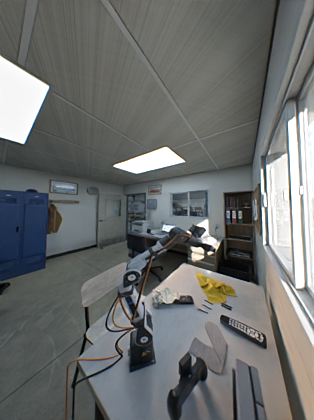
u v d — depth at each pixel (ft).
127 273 1.331
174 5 1.478
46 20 1.600
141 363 1.341
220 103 2.862
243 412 0.856
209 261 5.546
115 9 1.509
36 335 3.323
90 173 8.673
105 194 11.165
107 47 1.868
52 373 2.560
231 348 1.494
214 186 7.831
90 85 2.448
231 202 6.511
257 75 2.257
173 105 2.923
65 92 2.597
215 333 1.666
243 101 2.807
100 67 2.134
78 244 9.739
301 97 1.367
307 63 1.109
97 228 10.625
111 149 5.120
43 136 4.190
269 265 2.459
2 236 5.821
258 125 3.529
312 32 0.914
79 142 4.579
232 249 7.054
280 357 1.791
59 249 8.741
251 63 2.070
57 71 2.198
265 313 1.992
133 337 1.425
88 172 8.429
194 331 1.700
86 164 6.867
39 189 7.963
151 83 2.406
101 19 1.591
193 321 1.850
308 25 0.879
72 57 1.993
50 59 2.020
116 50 1.904
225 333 1.673
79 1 1.453
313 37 0.941
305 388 1.011
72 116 3.280
